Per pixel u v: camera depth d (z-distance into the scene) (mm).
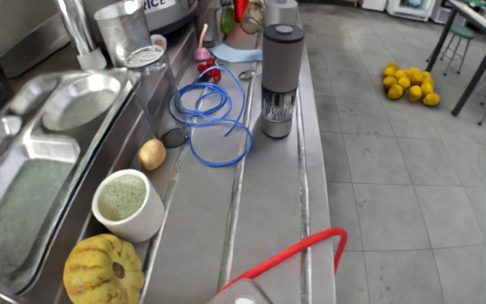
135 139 411
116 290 219
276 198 373
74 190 282
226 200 371
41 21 643
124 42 431
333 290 282
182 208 362
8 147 318
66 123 396
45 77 454
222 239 330
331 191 1339
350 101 1870
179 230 338
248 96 536
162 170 408
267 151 436
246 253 317
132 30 425
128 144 389
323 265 304
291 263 307
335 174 1415
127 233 287
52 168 329
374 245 1122
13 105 403
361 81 2061
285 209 361
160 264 304
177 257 312
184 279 293
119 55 449
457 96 1968
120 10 463
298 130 467
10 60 532
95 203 287
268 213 357
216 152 435
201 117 496
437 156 1492
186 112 506
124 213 345
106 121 351
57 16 681
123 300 223
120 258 252
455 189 1312
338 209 1264
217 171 407
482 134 1634
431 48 2626
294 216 353
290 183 391
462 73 2267
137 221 282
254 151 436
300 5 3395
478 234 1102
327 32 2742
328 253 315
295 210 359
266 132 453
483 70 1428
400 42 2667
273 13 347
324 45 2506
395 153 1516
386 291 969
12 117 369
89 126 345
